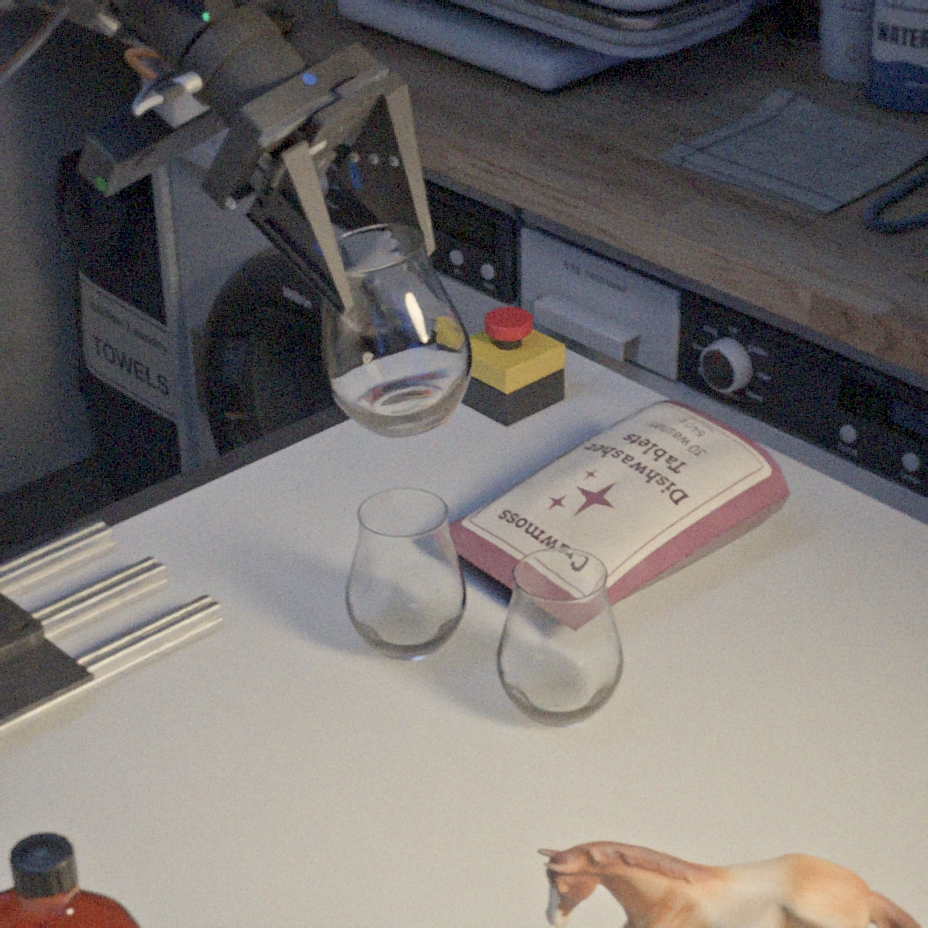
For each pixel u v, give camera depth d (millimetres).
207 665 1544
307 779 1435
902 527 1679
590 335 2146
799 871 1163
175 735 1477
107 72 3186
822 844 1371
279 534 1687
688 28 2147
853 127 2154
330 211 2437
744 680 1517
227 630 1580
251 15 1193
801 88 2274
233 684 1524
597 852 1143
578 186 2073
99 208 2999
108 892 1345
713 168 2089
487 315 1821
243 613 1598
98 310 3095
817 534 1673
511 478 1750
